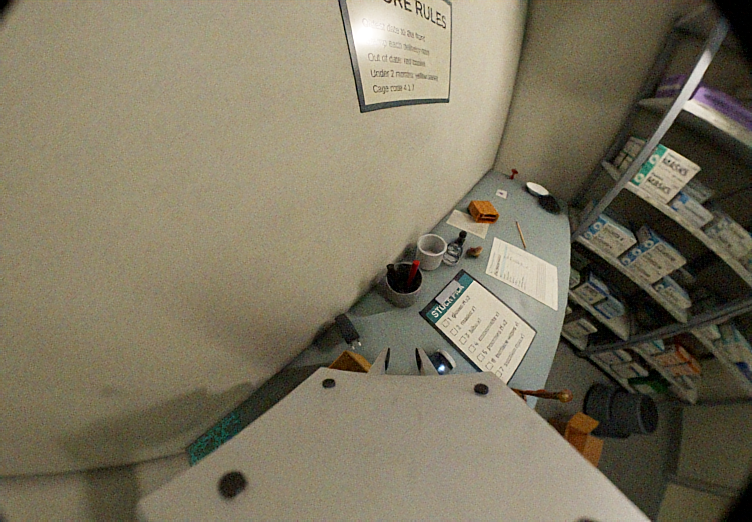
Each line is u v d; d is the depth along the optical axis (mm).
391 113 193
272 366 361
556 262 403
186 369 172
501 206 627
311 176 183
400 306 446
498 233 538
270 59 73
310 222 224
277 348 335
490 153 689
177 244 111
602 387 417
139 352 103
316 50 86
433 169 368
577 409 476
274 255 211
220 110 79
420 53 137
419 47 128
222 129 90
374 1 61
